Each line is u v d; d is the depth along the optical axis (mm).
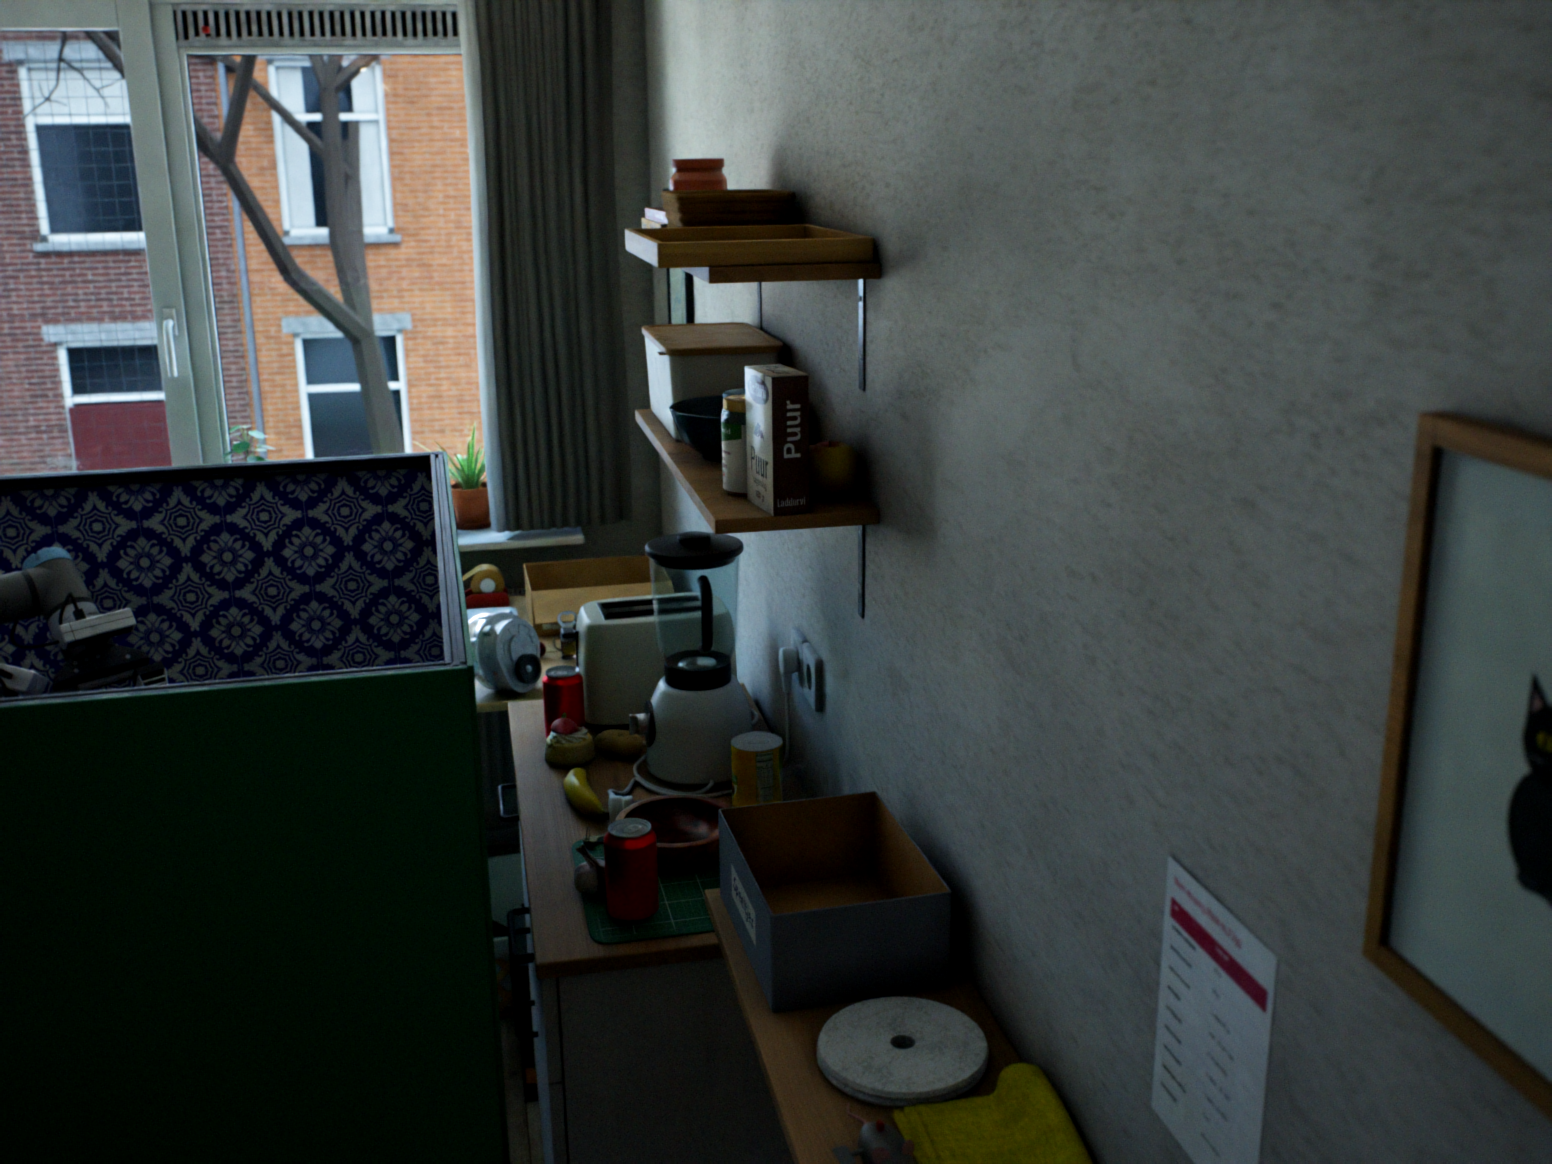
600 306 3662
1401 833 788
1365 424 813
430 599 2450
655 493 3896
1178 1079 1092
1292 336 879
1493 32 692
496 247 3553
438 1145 1516
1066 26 1166
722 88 2630
